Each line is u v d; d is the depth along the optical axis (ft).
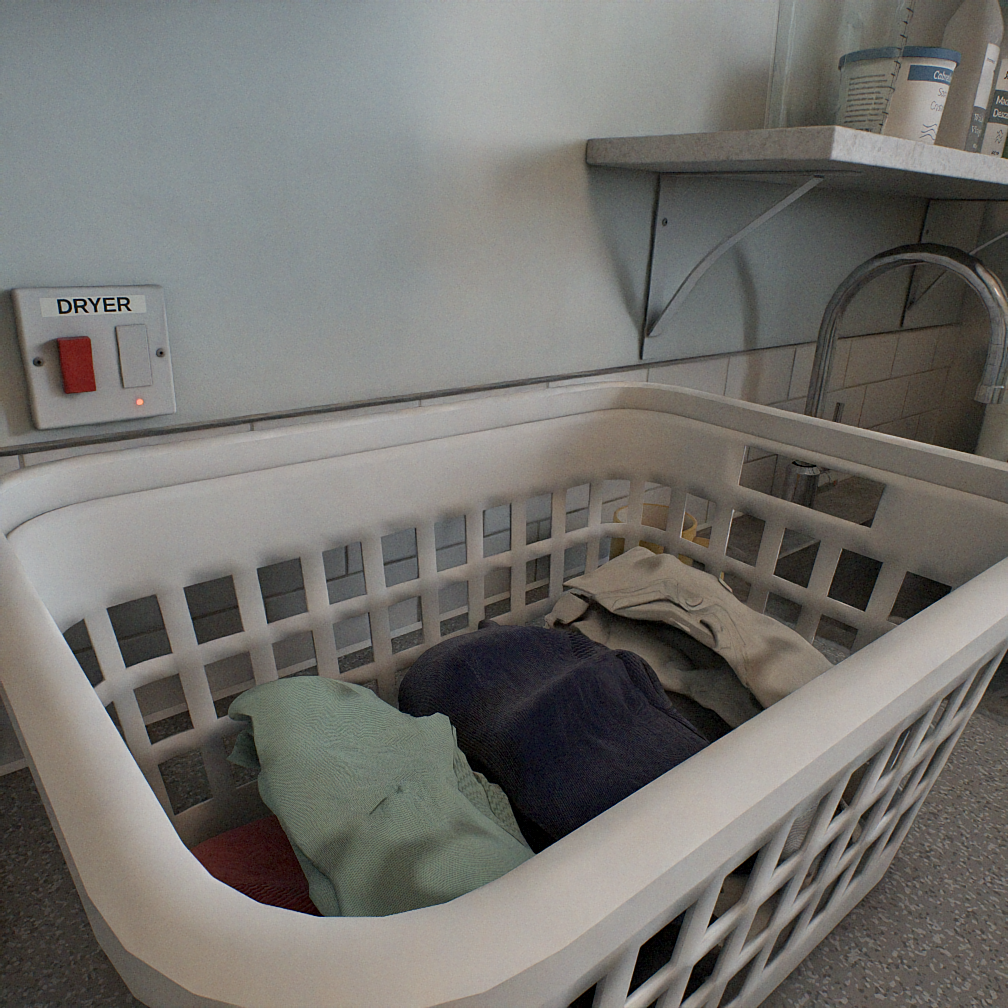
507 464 1.857
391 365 2.137
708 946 0.922
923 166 2.080
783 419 1.794
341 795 1.107
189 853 0.530
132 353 1.660
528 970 0.470
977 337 4.410
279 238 1.836
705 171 2.436
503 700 1.370
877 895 1.538
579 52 2.228
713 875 0.810
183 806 1.687
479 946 0.468
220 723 1.499
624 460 2.078
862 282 2.959
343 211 1.917
